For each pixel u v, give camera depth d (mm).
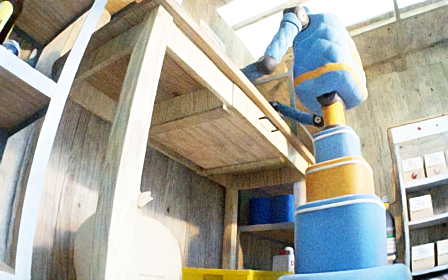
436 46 2811
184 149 1394
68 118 1086
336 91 1334
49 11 842
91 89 1125
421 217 1977
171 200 1529
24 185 802
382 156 2733
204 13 2264
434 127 2088
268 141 1278
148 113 662
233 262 1733
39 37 952
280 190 2470
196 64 898
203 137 1272
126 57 980
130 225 545
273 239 2469
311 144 2553
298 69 1355
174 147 1380
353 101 1402
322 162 1168
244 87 1114
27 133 906
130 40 814
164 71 1047
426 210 1976
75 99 1048
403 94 2855
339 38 1298
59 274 871
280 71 2487
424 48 2910
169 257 884
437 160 2108
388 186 2575
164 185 1509
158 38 743
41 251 839
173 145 1361
